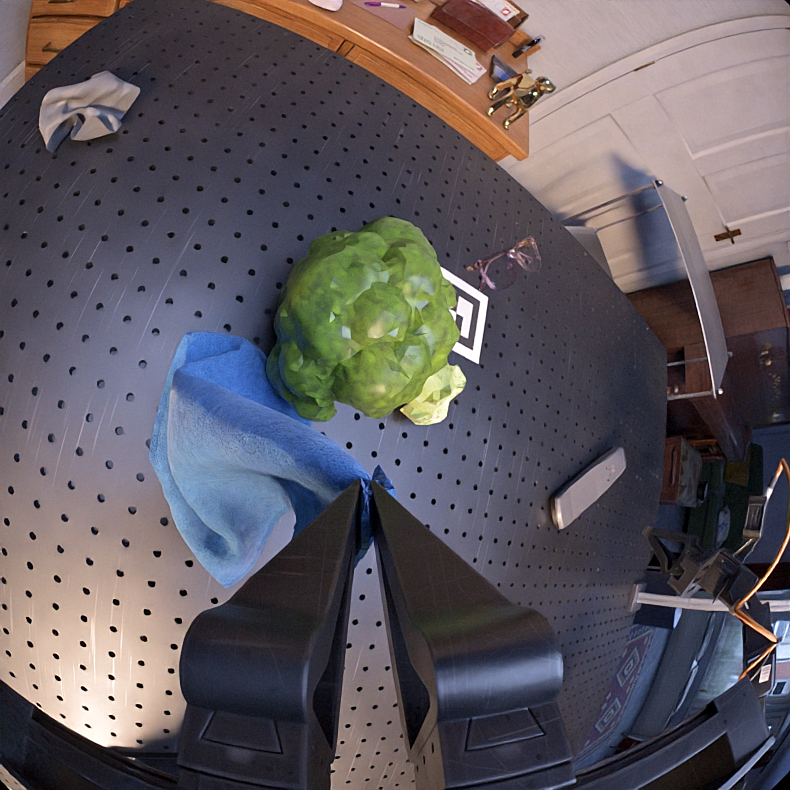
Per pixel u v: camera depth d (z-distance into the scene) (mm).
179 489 245
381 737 303
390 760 302
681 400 2062
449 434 392
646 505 662
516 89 572
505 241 483
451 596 67
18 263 189
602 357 592
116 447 231
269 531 282
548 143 1185
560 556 480
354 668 304
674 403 2134
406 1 583
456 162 455
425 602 66
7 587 154
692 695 2507
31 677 138
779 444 2643
